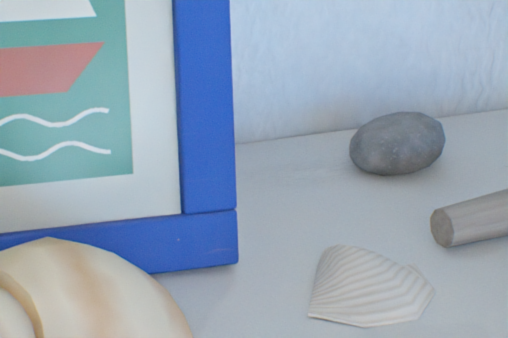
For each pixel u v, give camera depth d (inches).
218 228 19.72
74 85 18.80
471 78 26.45
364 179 23.39
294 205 22.25
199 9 19.06
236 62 24.03
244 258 20.39
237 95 24.30
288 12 24.10
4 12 18.29
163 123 19.35
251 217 21.74
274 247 20.79
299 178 23.29
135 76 19.08
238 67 24.09
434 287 19.83
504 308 19.34
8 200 18.75
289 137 25.04
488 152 24.82
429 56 25.81
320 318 18.81
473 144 25.15
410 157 23.20
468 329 18.73
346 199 22.57
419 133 23.43
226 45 19.29
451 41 25.90
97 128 19.02
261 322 18.63
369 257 19.32
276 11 23.99
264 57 24.24
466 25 25.91
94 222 19.24
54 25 18.56
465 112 26.71
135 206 19.41
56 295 15.98
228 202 19.71
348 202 22.46
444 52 25.92
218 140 19.49
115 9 18.82
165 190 19.53
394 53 25.43
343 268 19.21
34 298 16.03
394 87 25.73
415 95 26.02
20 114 18.61
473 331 18.68
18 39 18.42
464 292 19.73
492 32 26.24
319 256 20.58
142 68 19.10
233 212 19.77
